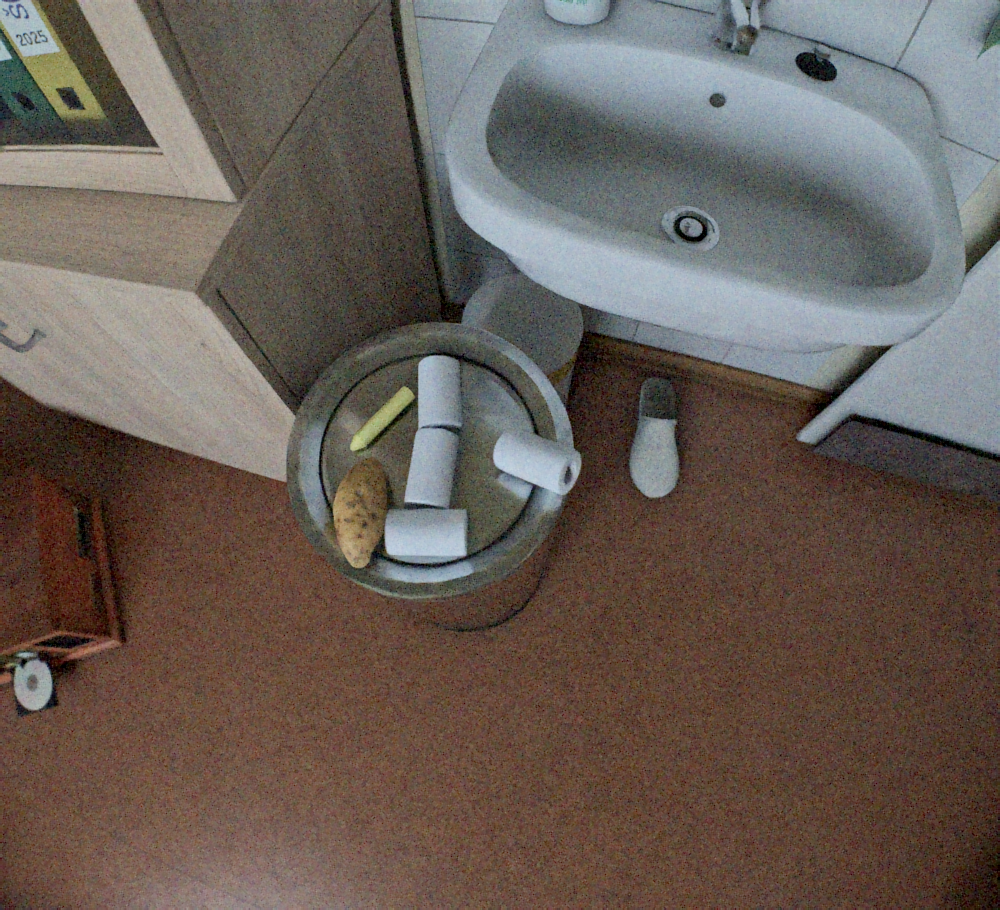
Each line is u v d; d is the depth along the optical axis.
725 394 1.294
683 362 1.288
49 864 0.891
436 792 0.999
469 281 1.221
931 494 1.201
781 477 1.222
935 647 1.073
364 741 1.033
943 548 1.153
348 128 0.643
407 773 1.012
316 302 0.692
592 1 0.523
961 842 0.907
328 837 0.961
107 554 1.153
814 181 0.608
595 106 0.613
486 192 0.458
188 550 1.166
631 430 1.264
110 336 0.618
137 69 0.346
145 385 0.771
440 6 0.650
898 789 0.967
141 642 1.091
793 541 1.170
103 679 1.057
